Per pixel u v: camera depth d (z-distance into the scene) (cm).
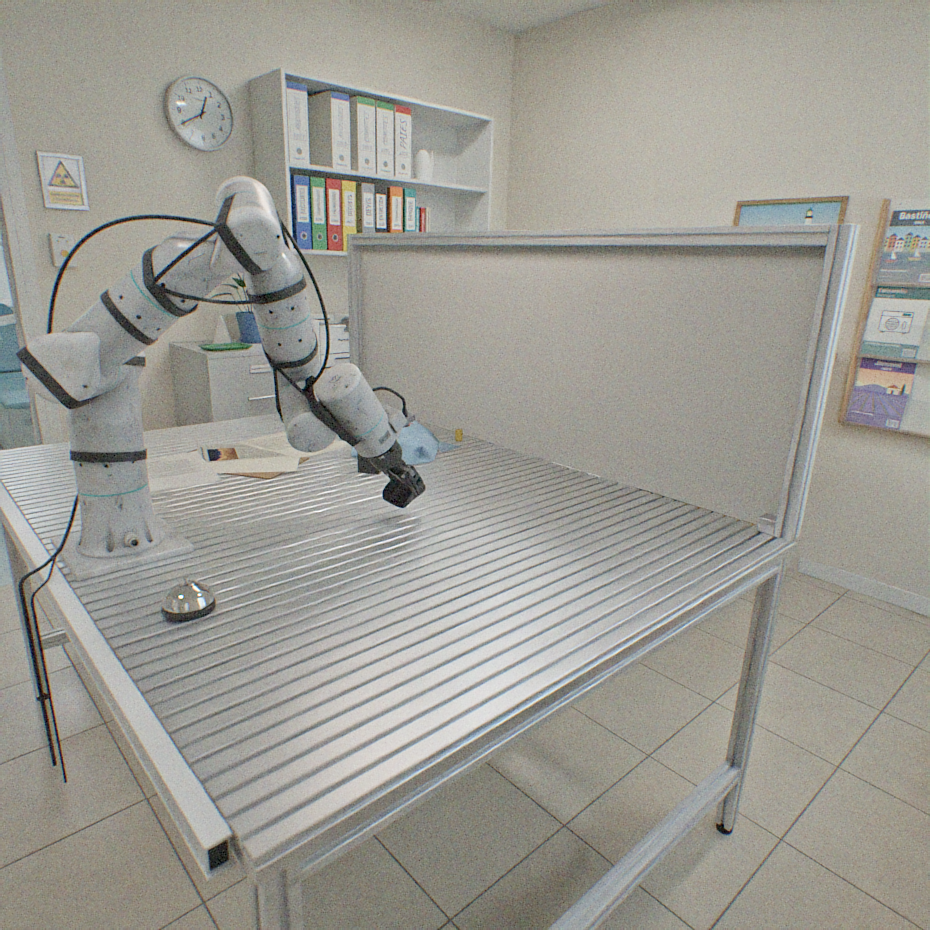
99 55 261.2
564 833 170.9
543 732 207.6
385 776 76.0
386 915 148.0
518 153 409.6
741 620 278.2
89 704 213.9
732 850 167.4
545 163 395.7
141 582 119.0
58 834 165.9
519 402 206.2
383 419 135.1
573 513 160.1
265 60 303.7
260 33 299.4
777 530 148.0
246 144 307.0
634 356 172.2
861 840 171.6
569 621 110.5
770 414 148.4
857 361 288.7
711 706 222.6
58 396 109.8
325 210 308.7
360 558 132.0
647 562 133.8
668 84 330.7
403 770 77.1
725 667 244.8
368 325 260.2
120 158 274.5
